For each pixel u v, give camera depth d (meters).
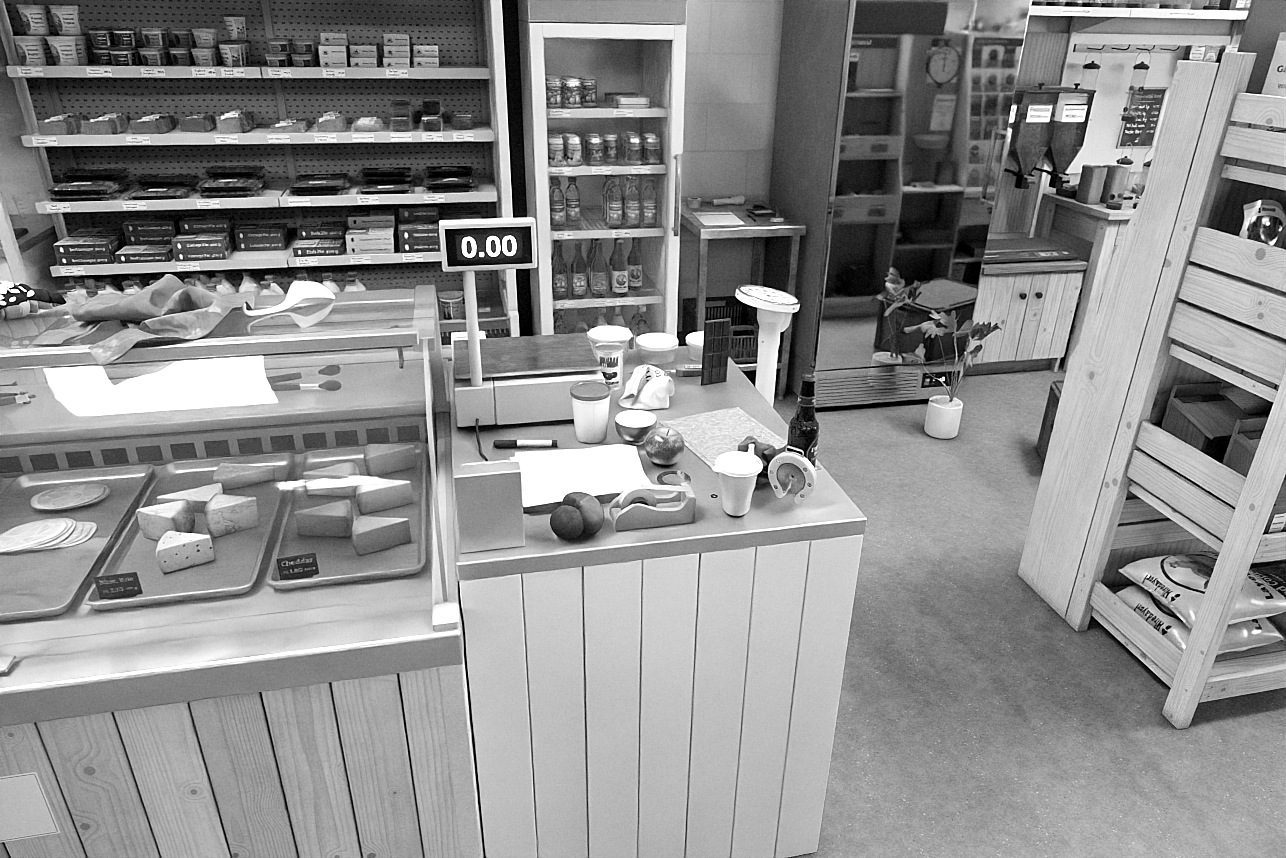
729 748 1.767
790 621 1.657
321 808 1.533
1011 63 3.617
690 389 2.123
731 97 4.206
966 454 3.803
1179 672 2.317
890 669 2.536
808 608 1.652
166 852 1.494
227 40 3.409
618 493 1.619
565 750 1.671
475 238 1.710
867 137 3.615
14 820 1.396
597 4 3.280
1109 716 2.379
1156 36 4.545
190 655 1.360
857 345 4.033
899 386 4.190
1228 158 2.088
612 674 1.613
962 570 2.999
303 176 3.721
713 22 4.041
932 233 3.872
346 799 1.537
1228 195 2.218
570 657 1.576
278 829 1.530
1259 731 2.339
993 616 2.770
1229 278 2.091
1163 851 1.994
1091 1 4.403
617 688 1.630
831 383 4.099
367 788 1.533
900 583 2.924
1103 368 2.504
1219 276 2.111
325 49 3.356
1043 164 4.711
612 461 1.728
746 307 4.576
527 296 4.186
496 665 1.544
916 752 2.250
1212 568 2.469
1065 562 2.734
